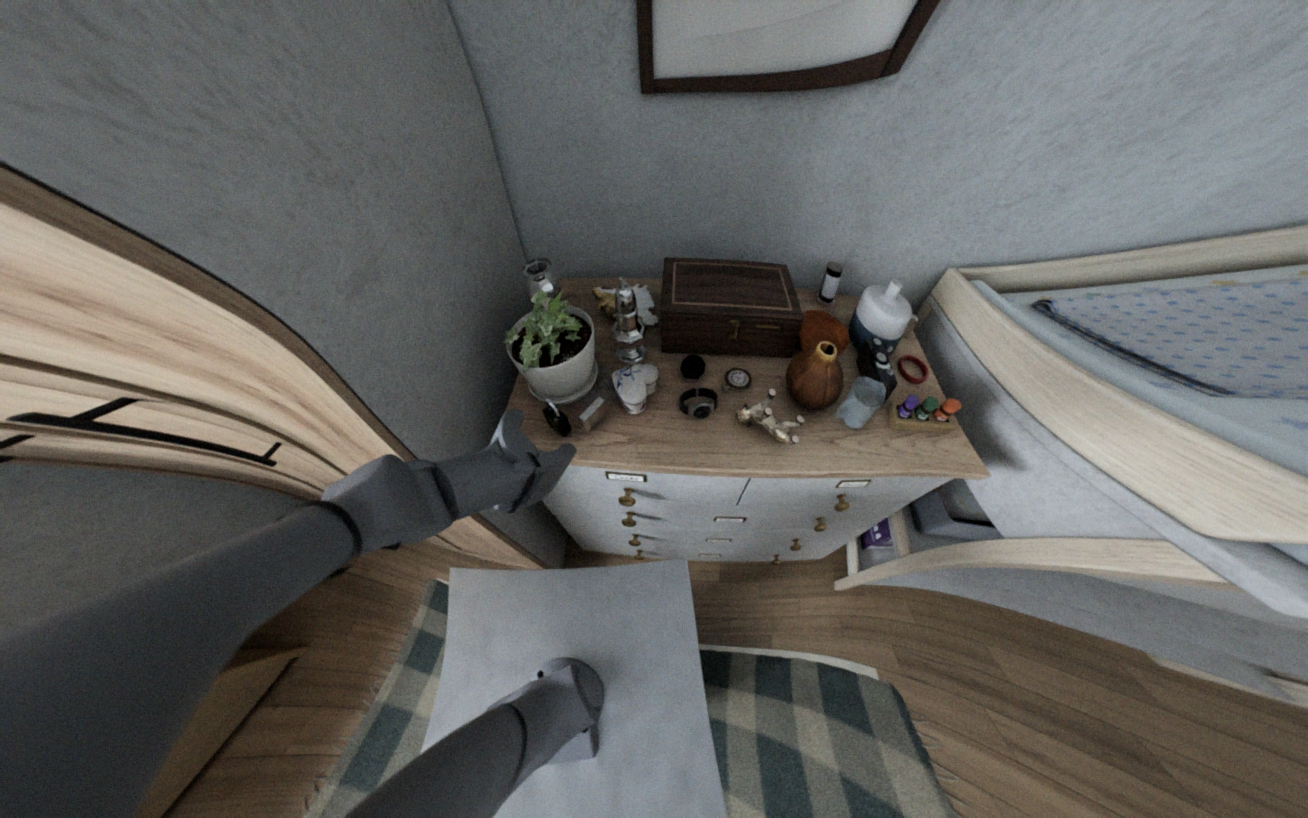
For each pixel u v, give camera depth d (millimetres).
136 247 234
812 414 623
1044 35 473
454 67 493
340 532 164
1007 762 886
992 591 960
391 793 142
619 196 744
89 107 230
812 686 947
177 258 244
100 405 450
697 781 340
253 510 1243
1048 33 472
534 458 429
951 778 865
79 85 230
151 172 240
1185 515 428
